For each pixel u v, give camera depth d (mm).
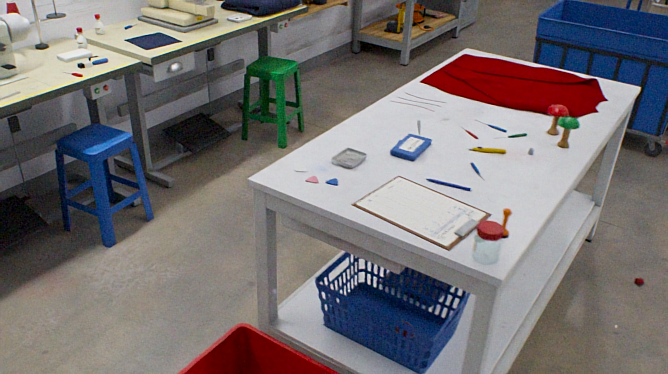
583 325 2504
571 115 2324
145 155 3283
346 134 2142
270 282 2043
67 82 2527
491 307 1554
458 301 2267
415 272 2316
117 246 2838
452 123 2253
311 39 4777
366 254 1907
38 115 3051
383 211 1722
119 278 2645
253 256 2812
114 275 2661
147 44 2962
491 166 1981
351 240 1734
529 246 1643
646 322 2533
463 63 2763
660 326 2516
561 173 1959
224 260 2779
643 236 3070
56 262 2722
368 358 2010
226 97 4159
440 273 1601
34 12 2787
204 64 3897
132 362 2247
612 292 2690
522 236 1650
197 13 3168
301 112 3873
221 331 2398
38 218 2831
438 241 1609
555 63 3868
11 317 2420
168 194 3239
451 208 1749
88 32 3098
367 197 1783
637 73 3632
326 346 2049
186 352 2298
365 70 4948
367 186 1844
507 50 5524
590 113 2381
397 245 1631
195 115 3731
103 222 2771
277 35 4414
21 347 2289
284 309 2195
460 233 1632
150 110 3645
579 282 2740
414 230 1648
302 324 2133
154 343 2331
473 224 1671
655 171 3663
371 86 4656
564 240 2627
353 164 1923
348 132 2156
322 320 2154
